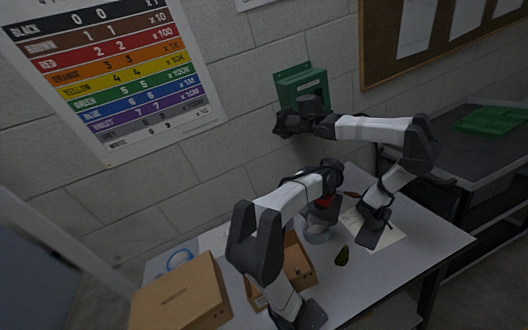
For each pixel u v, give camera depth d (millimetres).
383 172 1349
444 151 979
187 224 981
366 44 898
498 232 1300
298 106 656
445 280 1144
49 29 564
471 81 1266
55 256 2411
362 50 900
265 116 887
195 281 678
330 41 847
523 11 1147
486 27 1103
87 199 776
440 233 708
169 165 830
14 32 548
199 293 641
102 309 1751
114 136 716
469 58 1175
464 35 1074
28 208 716
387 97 1085
